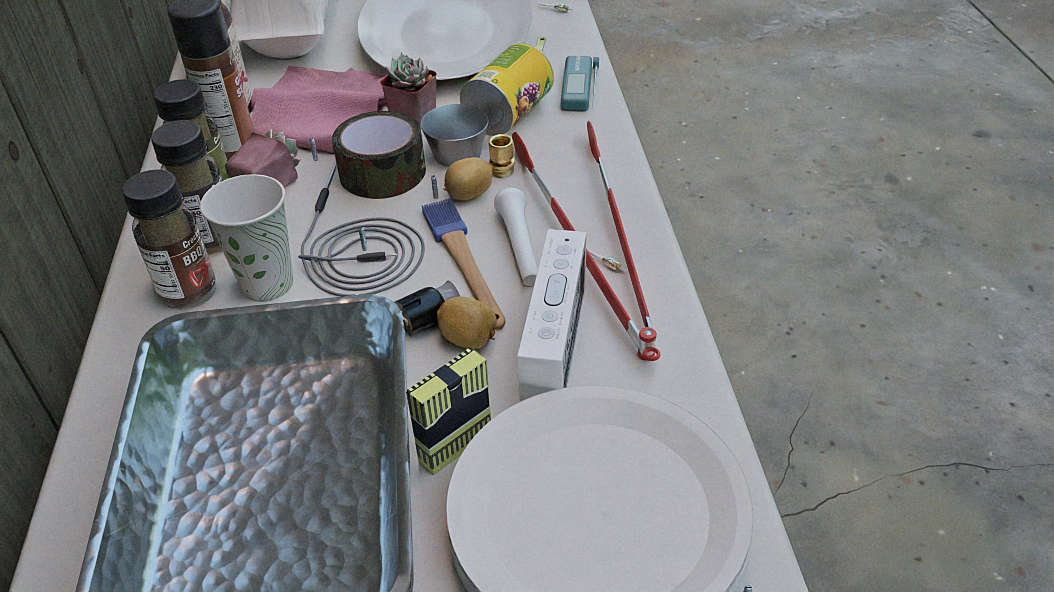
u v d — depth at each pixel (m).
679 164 2.385
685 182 2.328
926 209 2.219
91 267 1.085
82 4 1.140
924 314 1.963
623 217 1.039
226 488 0.770
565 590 0.680
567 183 1.088
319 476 0.775
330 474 0.777
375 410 0.826
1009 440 1.718
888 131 2.462
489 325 0.880
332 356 0.871
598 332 0.909
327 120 1.178
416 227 1.038
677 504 0.730
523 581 0.684
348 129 1.097
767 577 0.712
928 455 1.700
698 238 2.168
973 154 2.375
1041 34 2.810
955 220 2.186
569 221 0.998
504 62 1.146
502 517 0.727
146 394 0.791
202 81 1.062
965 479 1.659
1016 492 1.636
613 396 0.794
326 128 1.165
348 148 1.107
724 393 0.848
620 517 0.723
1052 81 2.627
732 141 2.452
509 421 0.778
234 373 0.864
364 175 1.058
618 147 1.139
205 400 0.841
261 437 0.808
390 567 0.685
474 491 0.734
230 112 1.095
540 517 0.725
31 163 0.956
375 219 1.047
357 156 1.049
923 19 2.904
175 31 1.029
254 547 0.728
